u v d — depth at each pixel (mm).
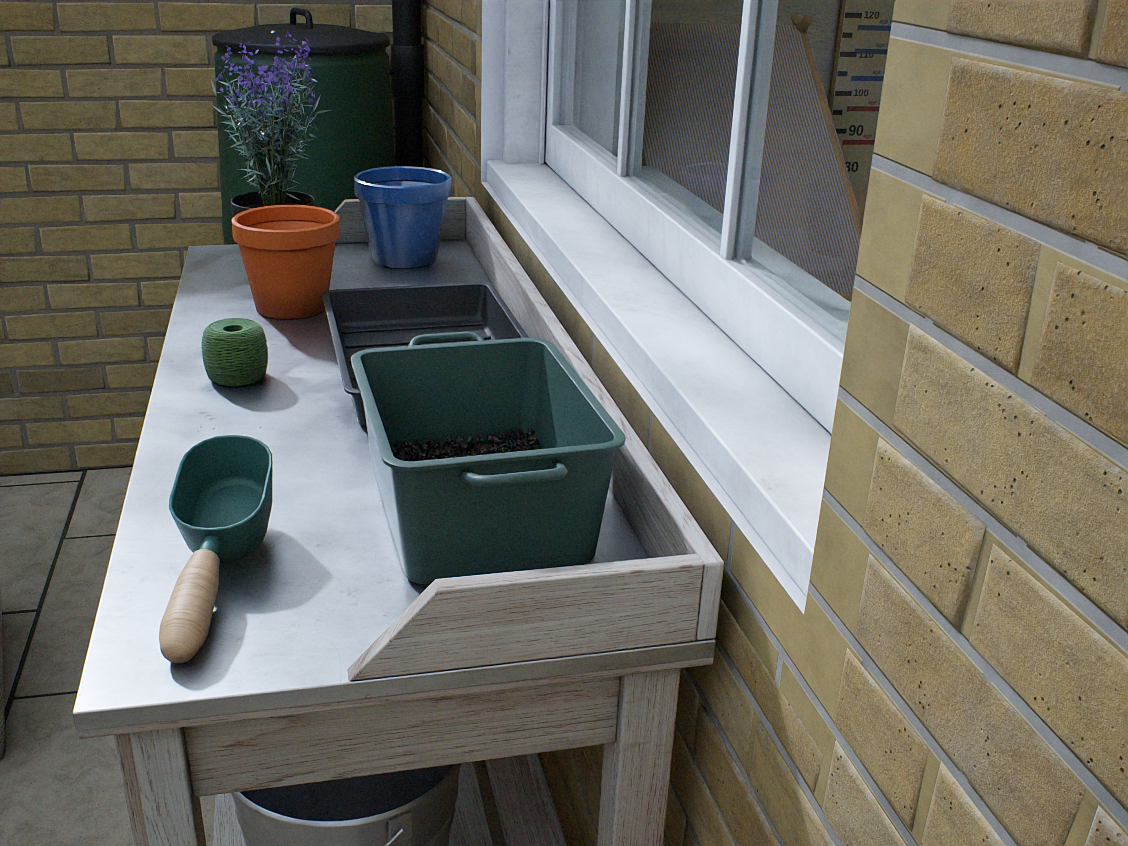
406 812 1132
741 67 1117
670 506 960
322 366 1421
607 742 972
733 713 937
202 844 932
